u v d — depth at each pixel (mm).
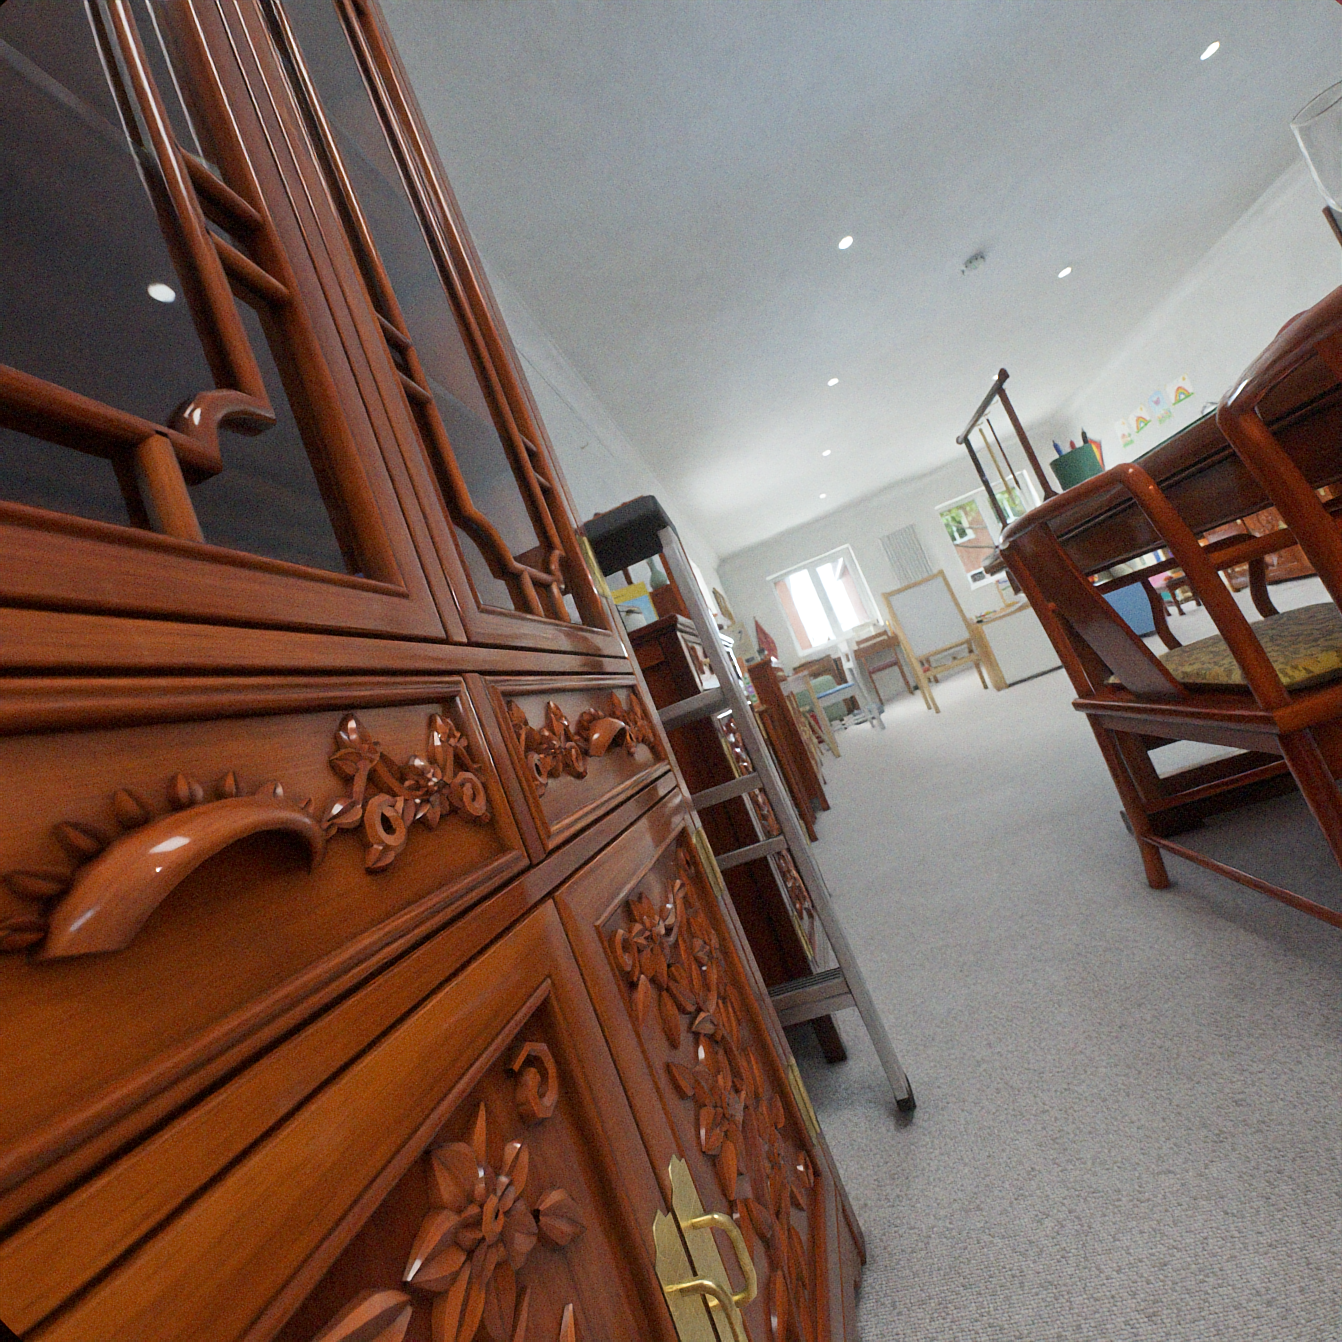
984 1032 1052
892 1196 811
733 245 2697
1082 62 2468
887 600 5264
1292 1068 782
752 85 2027
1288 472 626
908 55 2142
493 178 1998
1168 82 2764
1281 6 2565
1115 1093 838
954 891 1639
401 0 1499
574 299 2654
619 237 2420
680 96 1971
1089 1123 809
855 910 1767
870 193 2705
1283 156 3750
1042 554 1079
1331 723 791
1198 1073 823
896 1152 877
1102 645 1104
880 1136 916
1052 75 2471
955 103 2415
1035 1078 913
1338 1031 810
